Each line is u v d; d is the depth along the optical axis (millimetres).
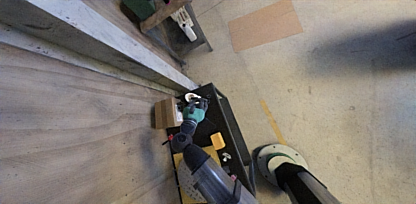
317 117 1186
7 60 419
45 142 422
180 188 780
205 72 1798
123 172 606
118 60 753
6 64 413
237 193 269
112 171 566
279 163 1120
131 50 675
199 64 1870
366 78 1104
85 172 483
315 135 1165
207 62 1819
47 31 497
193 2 2195
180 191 777
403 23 1080
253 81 1496
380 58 1093
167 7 1102
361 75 1121
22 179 357
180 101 927
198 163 310
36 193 368
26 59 460
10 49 435
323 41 1291
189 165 317
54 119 464
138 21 1337
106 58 713
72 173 451
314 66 1278
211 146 754
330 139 1117
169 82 1222
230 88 1596
